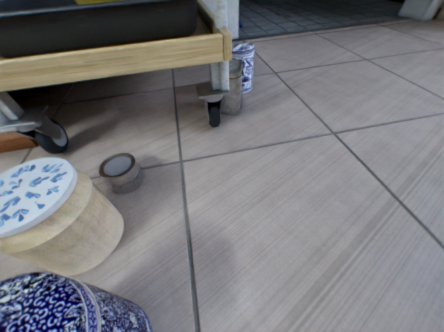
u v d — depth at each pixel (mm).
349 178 343
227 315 224
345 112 476
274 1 1478
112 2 266
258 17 1168
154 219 311
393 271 244
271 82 601
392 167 355
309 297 231
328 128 442
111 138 457
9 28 272
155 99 570
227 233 289
